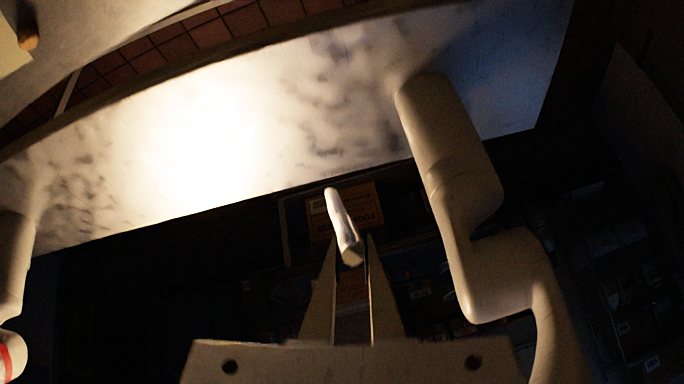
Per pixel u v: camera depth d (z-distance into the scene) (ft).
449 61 1.547
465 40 1.451
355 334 7.684
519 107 1.902
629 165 5.634
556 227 10.147
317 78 1.518
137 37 3.628
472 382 0.371
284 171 2.053
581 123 7.502
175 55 4.448
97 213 2.040
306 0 4.181
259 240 9.678
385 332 0.527
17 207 1.786
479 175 1.297
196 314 10.674
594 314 8.644
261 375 0.395
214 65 1.351
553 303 0.983
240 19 4.226
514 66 1.620
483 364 0.391
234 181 2.045
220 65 1.357
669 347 6.340
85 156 1.597
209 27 4.218
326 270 0.664
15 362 1.395
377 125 1.854
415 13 1.304
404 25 1.348
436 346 0.423
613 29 4.814
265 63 1.398
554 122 7.321
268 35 1.378
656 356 6.384
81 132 1.458
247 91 1.505
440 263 4.696
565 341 0.891
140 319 14.764
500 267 1.118
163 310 11.028
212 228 8.688
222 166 1.909
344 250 0.667
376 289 0.613
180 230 8.486
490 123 1.991
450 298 4.663
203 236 8.947
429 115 1.480
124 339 18.096
